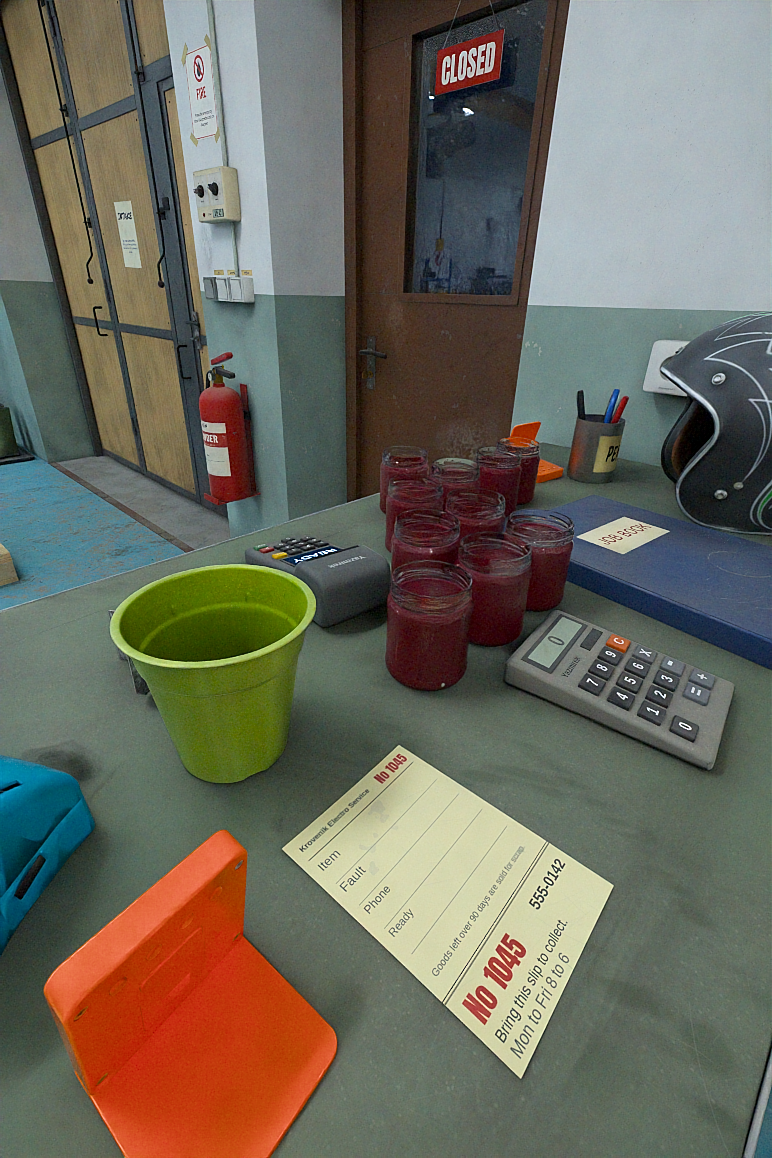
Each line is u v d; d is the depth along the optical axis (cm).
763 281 86.1
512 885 29.3
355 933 27.0
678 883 29.8
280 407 185.1
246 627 38.8
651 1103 21.9
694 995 25.2
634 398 104.3
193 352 286.9
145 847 30.9
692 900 29.0
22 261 364.1
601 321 104.3
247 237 169.5
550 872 30.0
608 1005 24.7
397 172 161.9
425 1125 21.1
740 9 79.3
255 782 35.0
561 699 41.2
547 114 129.3
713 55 82.6
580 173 99.3
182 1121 20.9
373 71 157.5
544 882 29.5
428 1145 20.7
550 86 127.2
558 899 28.7
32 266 368.6
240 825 32.2
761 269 85.8
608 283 101.4
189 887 20.5
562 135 99.5
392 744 38.1
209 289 185.0
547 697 41.9
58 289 378.8
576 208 101.4
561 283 107.3
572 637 46.2
